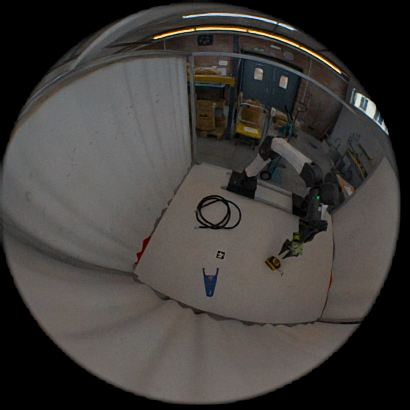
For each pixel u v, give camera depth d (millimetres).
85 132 201
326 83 1180
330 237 649
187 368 90
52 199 170
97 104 193
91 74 108
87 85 125
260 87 2974
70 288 132
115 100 237
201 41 1718
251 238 709
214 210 808
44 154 112
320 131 2920
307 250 631
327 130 2664
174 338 193
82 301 134
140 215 582
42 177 123
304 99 2355
